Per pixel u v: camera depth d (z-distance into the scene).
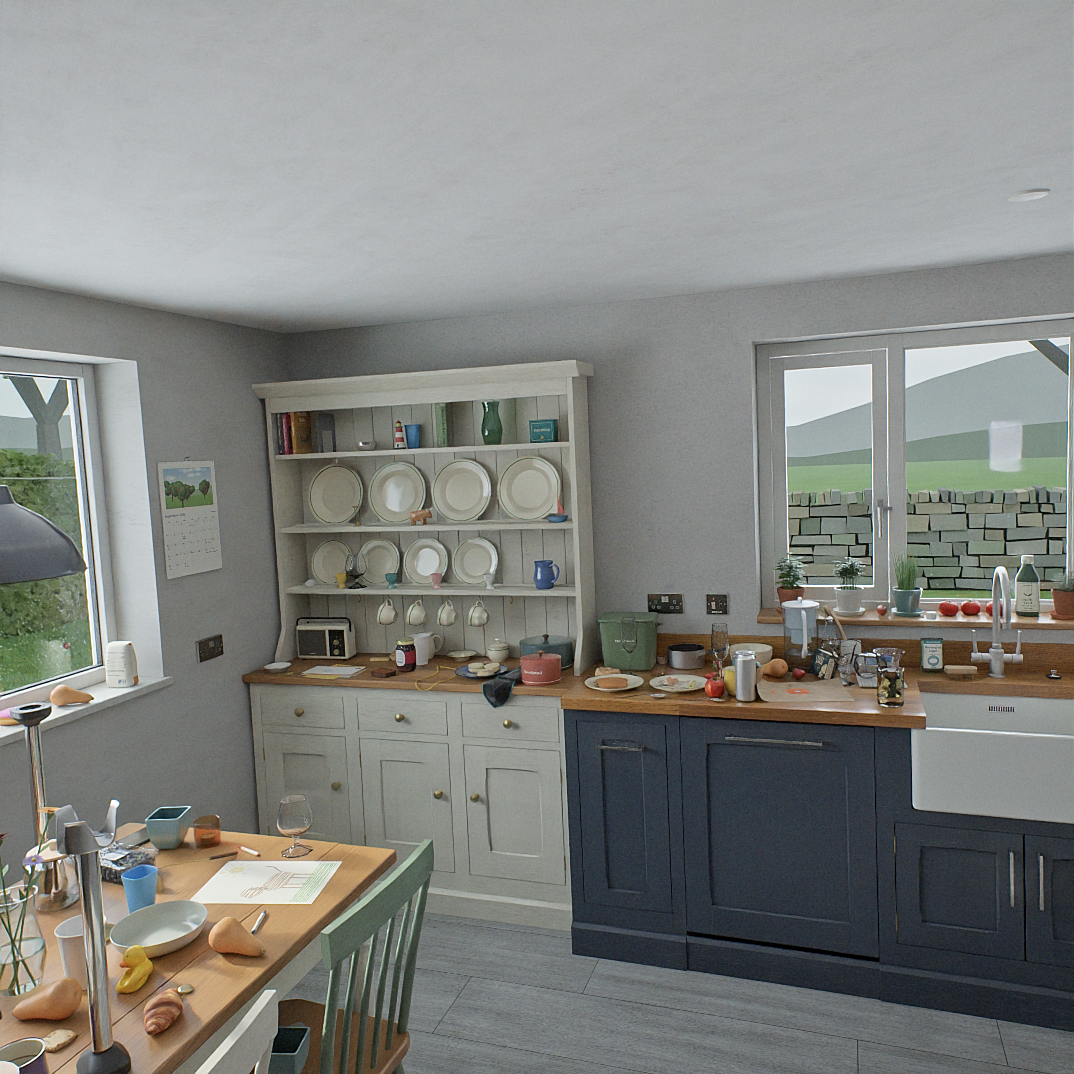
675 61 1.353
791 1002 2.883
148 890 2.058
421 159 1.741
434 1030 2.823
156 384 3.279
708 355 3.446
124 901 2.151
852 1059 2.618
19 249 2.332
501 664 3.675
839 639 3.380
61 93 1.383
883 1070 2.570
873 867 2.860
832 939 2.924
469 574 3.776
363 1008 1.893
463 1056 2.696
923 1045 2.668
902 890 2.840
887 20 1.261
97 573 3.277
